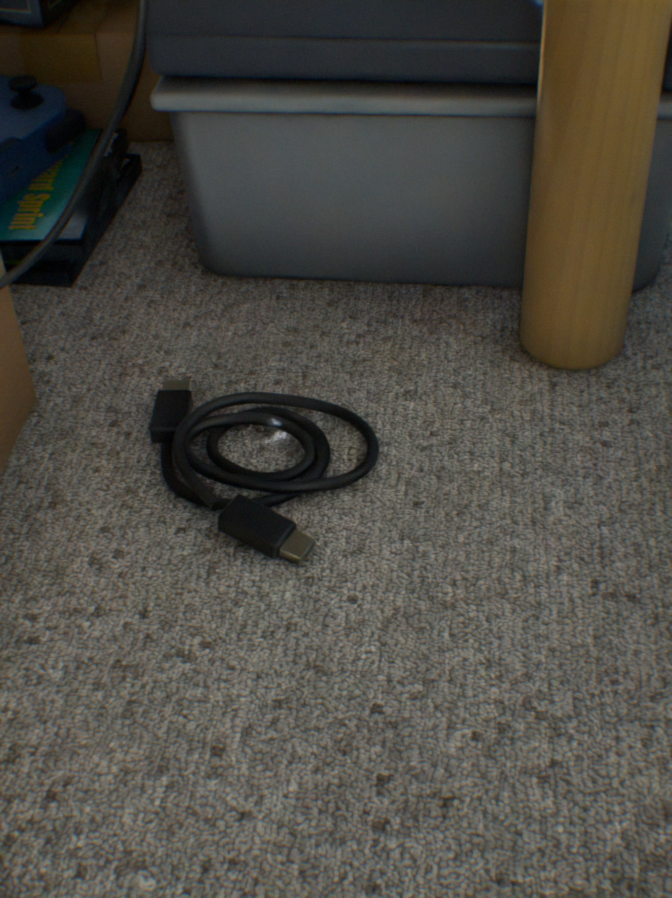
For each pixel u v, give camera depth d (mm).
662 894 386
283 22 564
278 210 631
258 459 554
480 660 461
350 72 575
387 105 579
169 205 734
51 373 610
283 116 593
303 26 564
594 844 401
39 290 668
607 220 537
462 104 574
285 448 559
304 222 635
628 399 576
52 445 567
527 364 600
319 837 407
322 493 535
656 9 481
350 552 507
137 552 512
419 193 614
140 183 756
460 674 456
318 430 559
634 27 481
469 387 588
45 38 756
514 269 639
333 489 536
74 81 773
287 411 570
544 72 513
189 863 401
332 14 558
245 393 568
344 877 395
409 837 405
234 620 481
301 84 592
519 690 449
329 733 438
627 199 534
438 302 644
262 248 649
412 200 617
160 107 595
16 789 426
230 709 448
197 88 594
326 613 482
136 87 757
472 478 538
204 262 666
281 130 599
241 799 419
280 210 631
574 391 582
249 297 655
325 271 655
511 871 394
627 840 401
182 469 528
